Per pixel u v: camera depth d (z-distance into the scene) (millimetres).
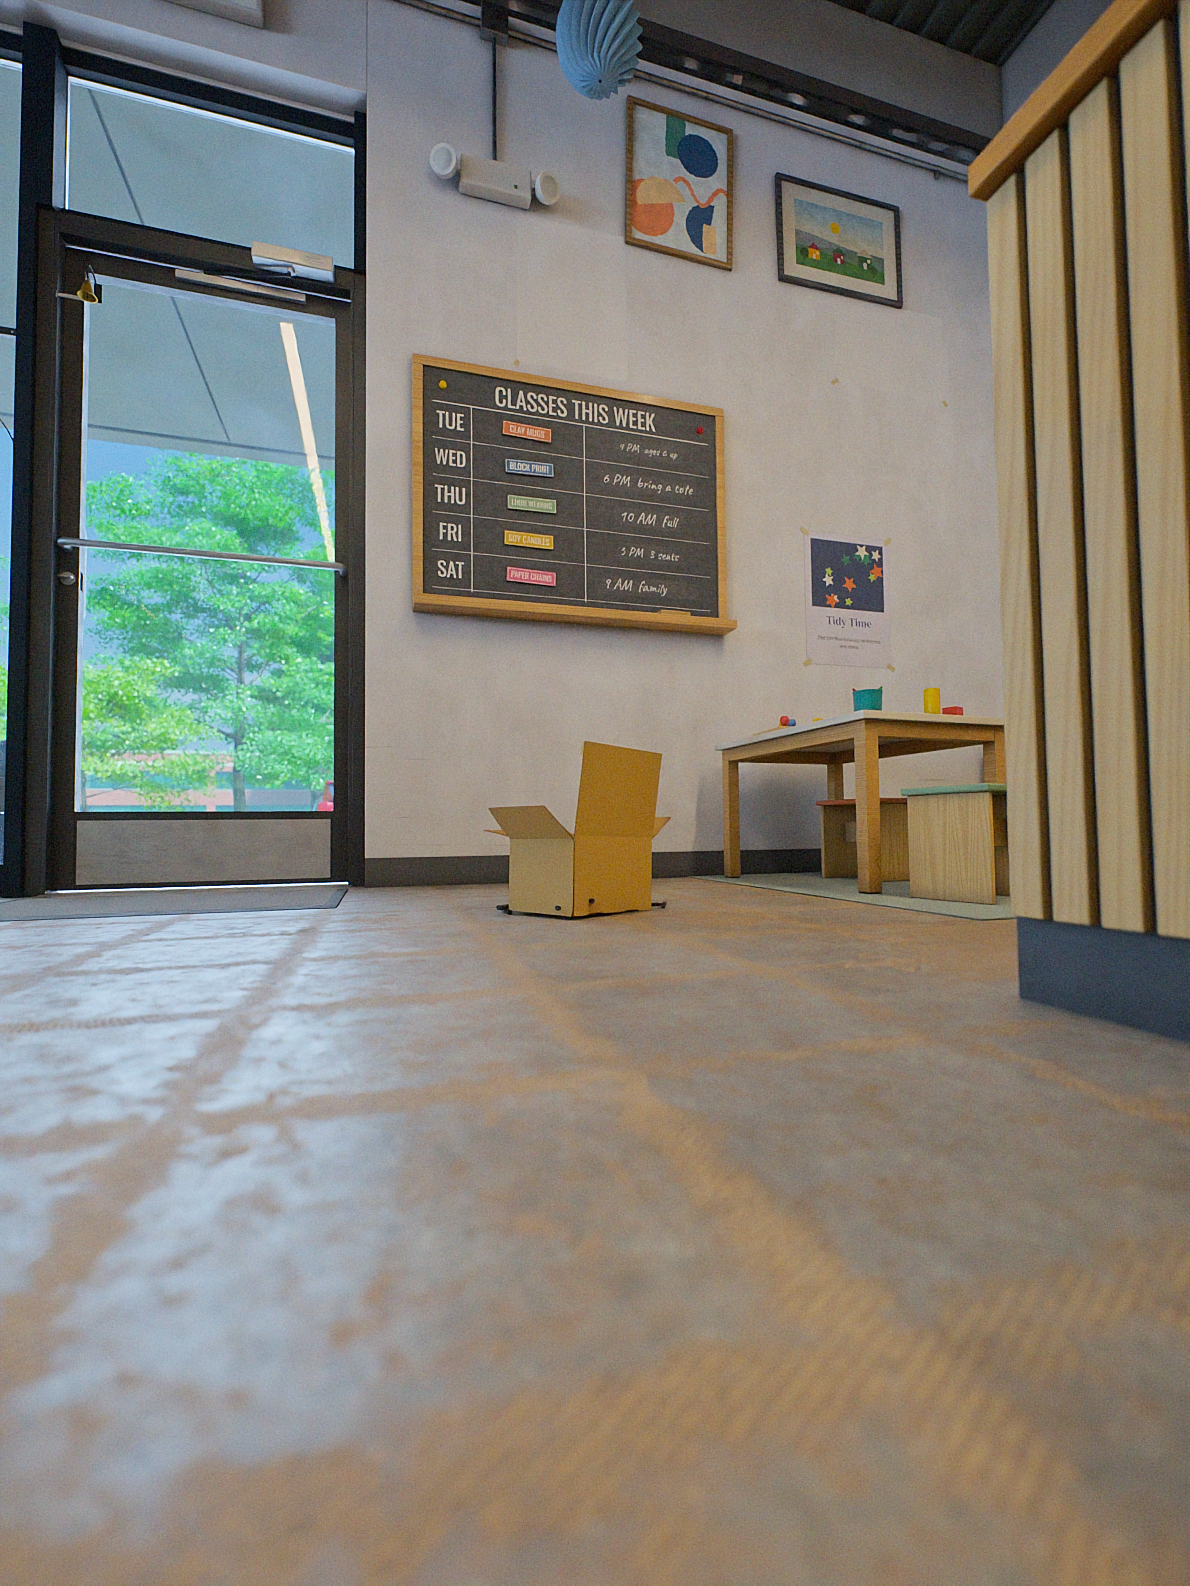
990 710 3211
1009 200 759
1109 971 667
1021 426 744
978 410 3266
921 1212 341
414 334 2526
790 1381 238
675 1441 215
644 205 2803
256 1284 292
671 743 2747
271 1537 187
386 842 2424
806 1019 687
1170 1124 438
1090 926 685
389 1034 652
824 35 3213
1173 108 608
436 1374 243
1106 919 655
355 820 2468
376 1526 190
